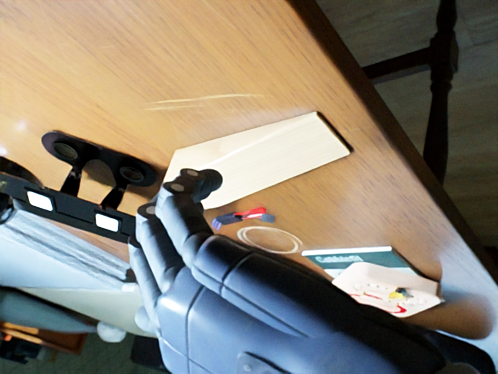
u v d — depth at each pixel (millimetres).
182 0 244
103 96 342
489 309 542
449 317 604
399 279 489
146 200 501
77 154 424
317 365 147
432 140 802
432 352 144
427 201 362
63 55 310
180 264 187
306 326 151
